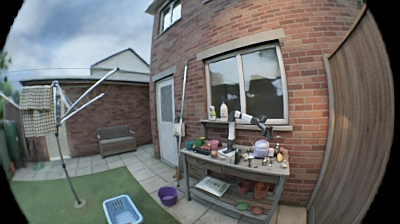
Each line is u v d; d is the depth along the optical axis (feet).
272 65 4.031
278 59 3.562
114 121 10.810
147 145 13.244
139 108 13.275
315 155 2.462
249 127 4.232
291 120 3.209
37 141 3.548
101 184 4.677
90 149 8.393
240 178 4.554
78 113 7.709
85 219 1.864
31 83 2.954
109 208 2.785
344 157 1.046
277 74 3.931
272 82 7.415
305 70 2.718
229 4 4.344
